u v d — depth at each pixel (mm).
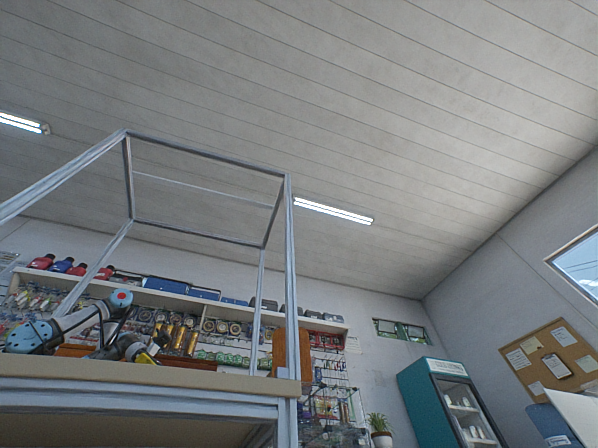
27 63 2468
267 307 3408
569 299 2964
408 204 3544
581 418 1520
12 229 3367
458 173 3255
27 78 2543
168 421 695
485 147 3046
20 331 746
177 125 2826
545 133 2962
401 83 2603
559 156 3144
